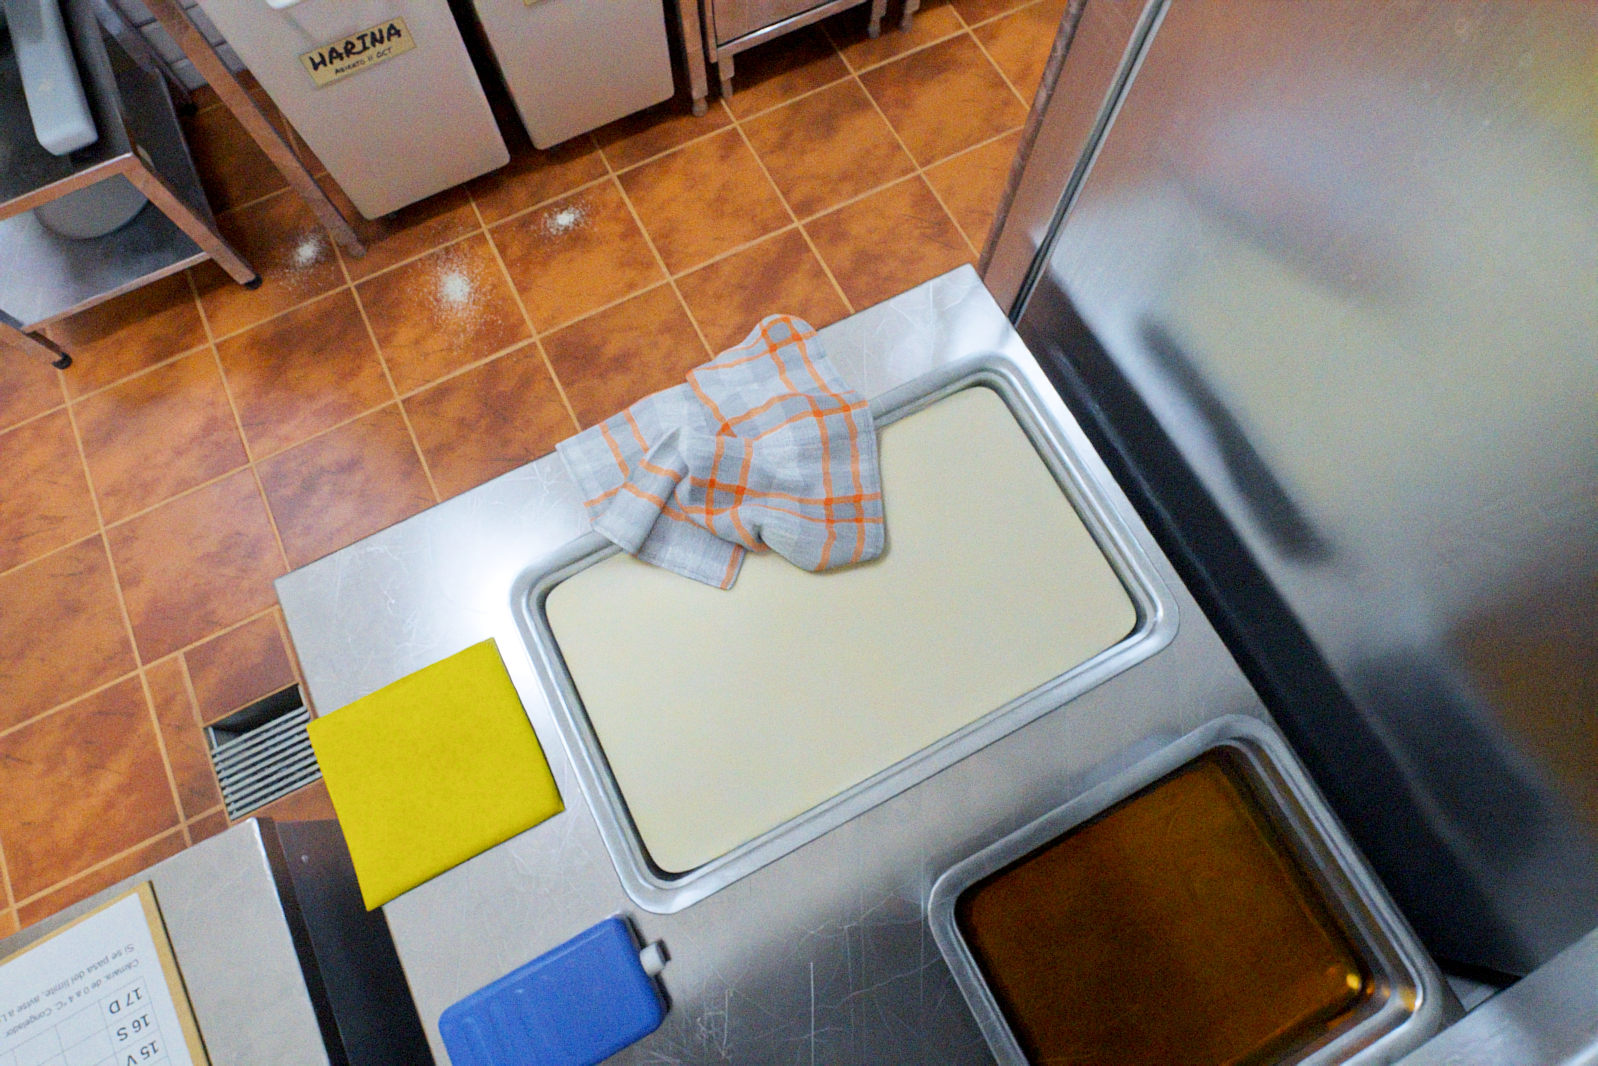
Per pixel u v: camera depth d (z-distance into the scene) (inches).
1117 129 25.25
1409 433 20.64
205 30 78.39
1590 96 14.16
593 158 79.53
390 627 30.27
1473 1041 9.00
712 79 82.12
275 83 59.29
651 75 73.93
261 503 69.76
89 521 69.49
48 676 65.76
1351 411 21.97
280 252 76.96
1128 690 29.25
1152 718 28.96
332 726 28.98
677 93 81.67
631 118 80.85
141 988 26.74
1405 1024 23.93
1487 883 24.99
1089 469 29.99
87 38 63.33
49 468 70.95
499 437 71.18
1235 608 30.73
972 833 27.95
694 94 77.78
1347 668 26.55
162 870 27.96
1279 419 24.49
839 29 83.79
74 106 58.52
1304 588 26.76
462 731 28.90
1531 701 20.79
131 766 63.64
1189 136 22.83
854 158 79.11
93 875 61.39
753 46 83.28
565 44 67.27
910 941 27.01
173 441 71.52
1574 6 13.73
